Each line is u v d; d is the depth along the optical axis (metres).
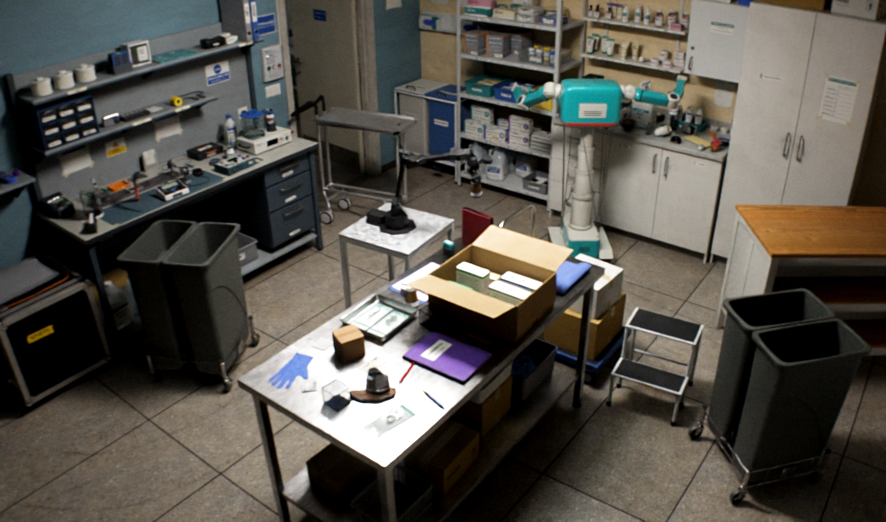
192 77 4.990
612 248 5.706
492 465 3.337
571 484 3.532
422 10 6.840
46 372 3.932
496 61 6.006
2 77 3.907
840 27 4.233
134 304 4.587
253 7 4.911
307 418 2.666
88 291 4.037
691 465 3.620
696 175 5.214
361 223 4.104
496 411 3.548
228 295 4.094
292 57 8.646
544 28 5.610
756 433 3.224
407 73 6.986
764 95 4.713
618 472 3.596
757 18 4.533
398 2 6.576
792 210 4.235
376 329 3.174
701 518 3.304
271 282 5.277
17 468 3.545
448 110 6.588
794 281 4.123
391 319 3.214
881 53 4.158
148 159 4.835
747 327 3.199
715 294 5.085
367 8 6.270
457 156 3.747
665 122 5.681
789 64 4.527
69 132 4.264
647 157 5.400
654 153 5.351
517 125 6.194
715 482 3.506
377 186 6.810
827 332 3.254
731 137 4.976
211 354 4.066
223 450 3.739
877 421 3.840
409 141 7.032
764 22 4.516
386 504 2.619
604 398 4.112
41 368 3.898
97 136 4.262
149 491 3.459
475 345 3.074
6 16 3.815
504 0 6.264
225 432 3.863
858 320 4.305
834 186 4.655
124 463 3.625
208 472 3.592
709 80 5.455
